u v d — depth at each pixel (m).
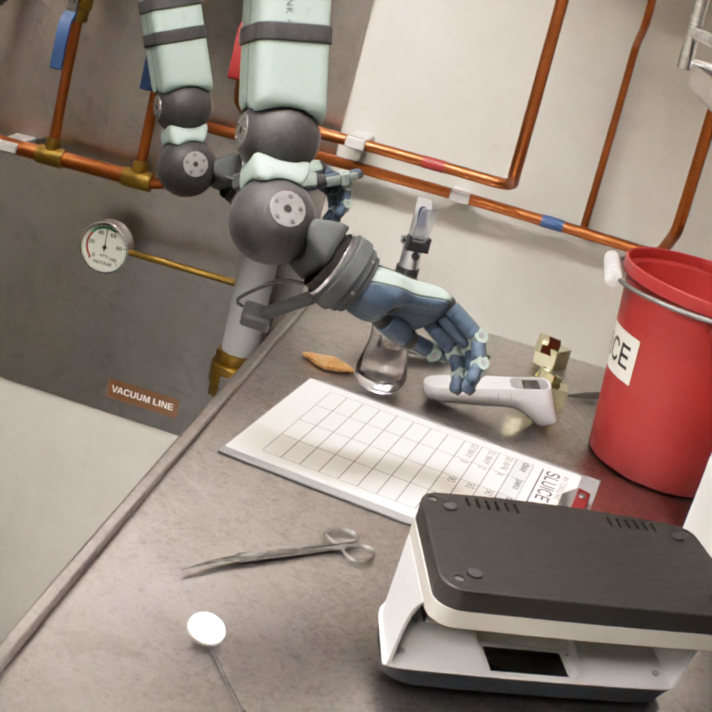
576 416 1.342
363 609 0.866
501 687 0.799
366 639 0.830
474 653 0.808
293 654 0.792
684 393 1.147
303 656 0.793
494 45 1.442
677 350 1.137
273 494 0.998
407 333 1.003
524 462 1.175
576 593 0.718
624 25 1.402
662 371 1.152
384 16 1.455
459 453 1.158
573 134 1.458
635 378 1.178
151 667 0.739
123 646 0.751
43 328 1.679
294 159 0.940
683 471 1.180
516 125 1.469
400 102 1.487
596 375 1.494
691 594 0.749
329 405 1.190
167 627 0.784
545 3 1.412
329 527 0.969
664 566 0.775
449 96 1.473
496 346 1.503
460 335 1.006
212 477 0.999
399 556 0.952
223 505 0.960
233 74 1.420
